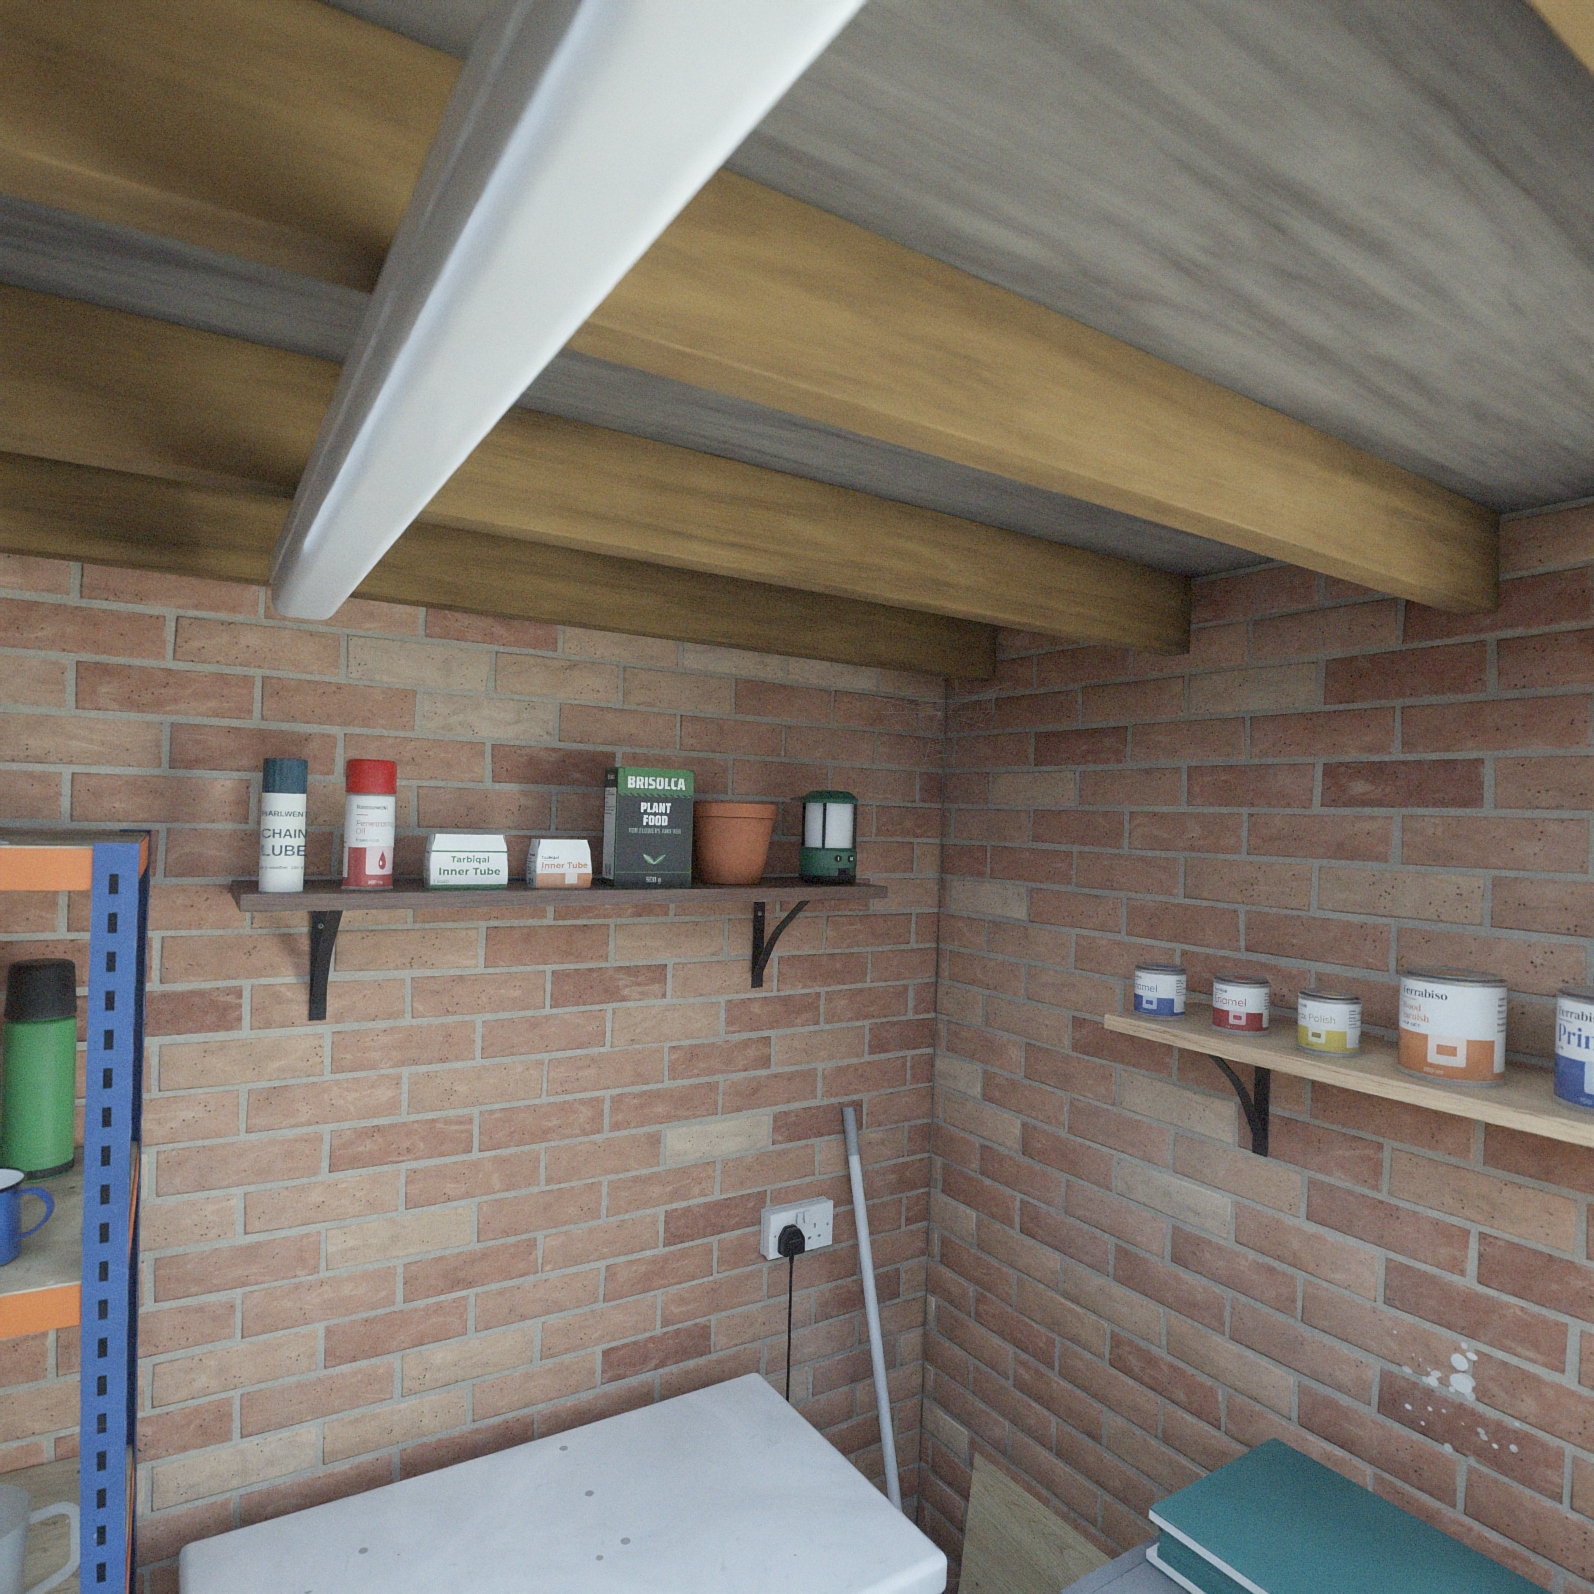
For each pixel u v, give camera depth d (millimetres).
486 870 1371
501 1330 1594
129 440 815
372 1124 1487
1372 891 1331
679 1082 1767
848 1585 1237
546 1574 1237
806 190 633
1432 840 1266
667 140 303
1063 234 671
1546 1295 1134
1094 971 1734
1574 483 1094
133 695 1316
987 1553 1864
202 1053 1362
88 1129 923
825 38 266
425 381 485
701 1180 1789
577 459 1028
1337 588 1387
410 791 1513
